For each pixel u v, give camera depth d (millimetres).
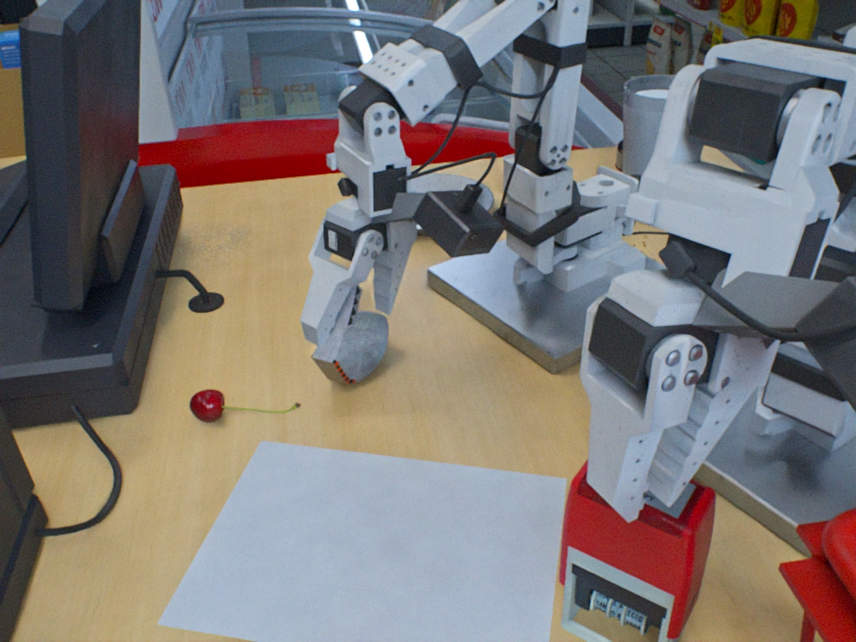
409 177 519
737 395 311
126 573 462
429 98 514
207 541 479
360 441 550
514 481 512
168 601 445
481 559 461
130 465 538
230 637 424
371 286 723
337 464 531
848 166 397
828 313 227
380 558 464
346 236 541
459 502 499
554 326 628
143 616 437
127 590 452
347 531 482
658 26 3549
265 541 478
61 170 508
